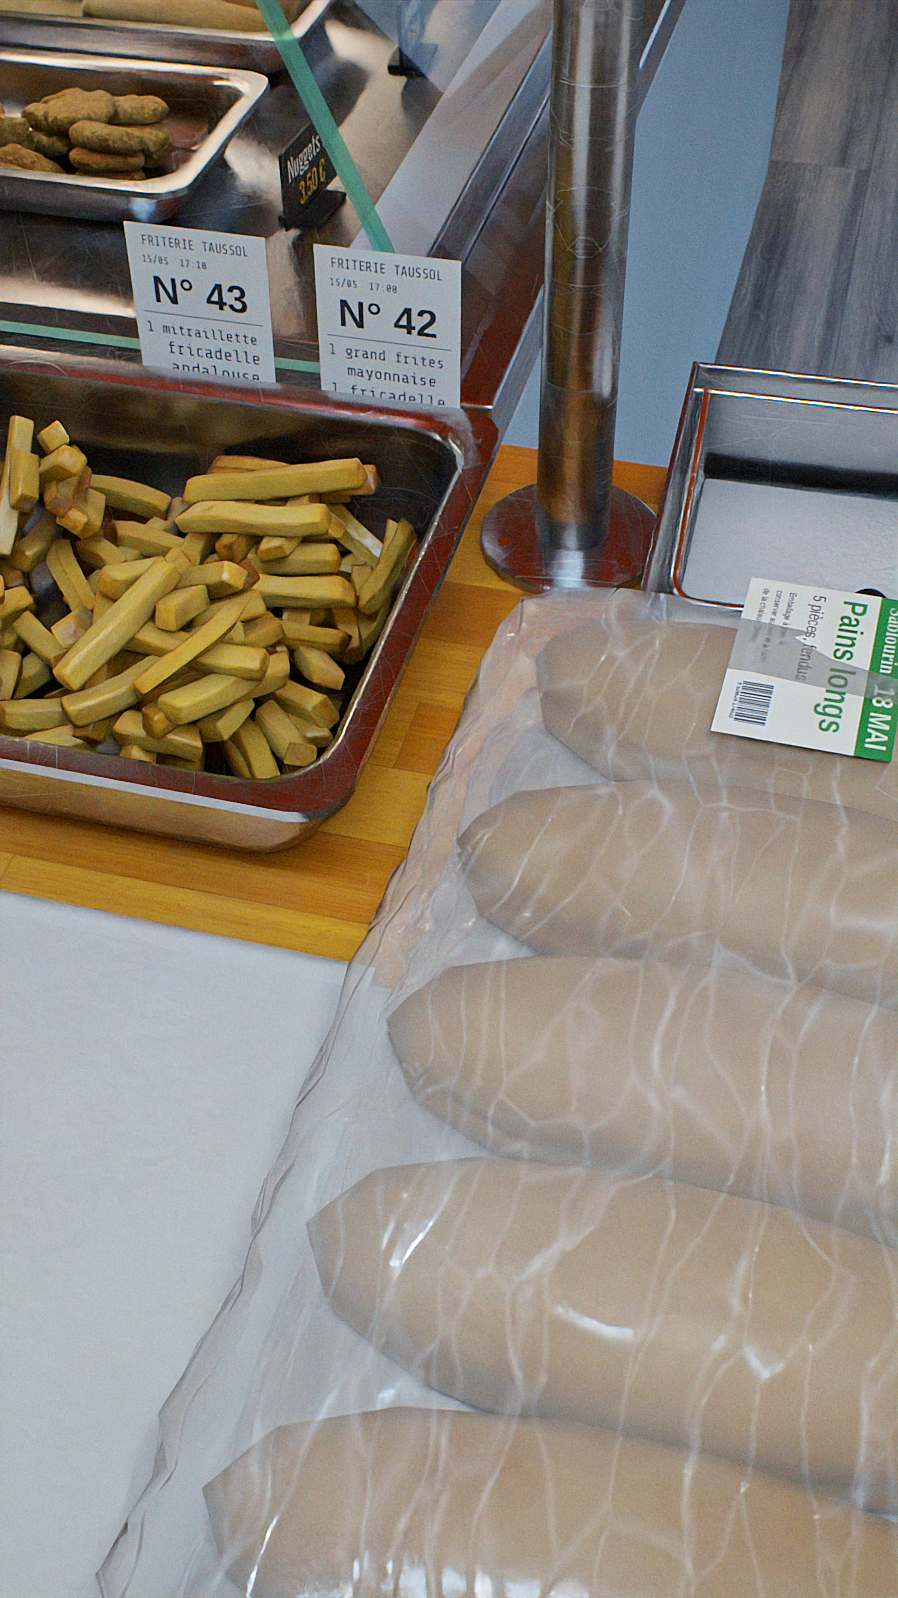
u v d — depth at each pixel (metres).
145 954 0.601
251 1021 0.580
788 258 2.760
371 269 0.759
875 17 3.458
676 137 1.435
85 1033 0.577
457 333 0.770
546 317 0.688
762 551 0.755
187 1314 0.504
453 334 0.771
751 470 0.799
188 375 0.771
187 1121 0.551
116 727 0.625
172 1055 0.570
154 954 0.601
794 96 3.196
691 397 0.750
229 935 0.621
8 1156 0.542
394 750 0.688
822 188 2.932
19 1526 0.460
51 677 0.714
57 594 0.761
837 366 2.528
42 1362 0.493
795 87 3.225
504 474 0.823
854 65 3.293
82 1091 0.560
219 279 0.783
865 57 3.319
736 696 0.461
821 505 0.779
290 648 0.694
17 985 0.592
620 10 0.587
